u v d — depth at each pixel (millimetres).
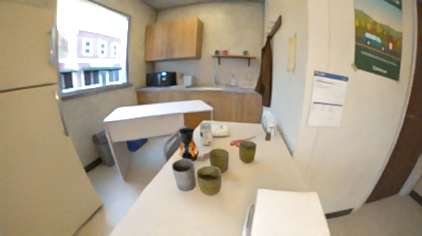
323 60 567
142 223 274
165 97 2154
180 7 2185
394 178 841
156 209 335
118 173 1268
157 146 2040
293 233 179
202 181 390
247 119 2182
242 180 519
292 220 206
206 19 2262
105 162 1302
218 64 2516
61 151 500
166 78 2207
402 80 533
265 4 1980
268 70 1451
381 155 697
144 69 2276
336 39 528
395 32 453
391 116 610
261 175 551
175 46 2143
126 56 1775
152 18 2132
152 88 2164
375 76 555
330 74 581
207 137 750
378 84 565
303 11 550
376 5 426
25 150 266
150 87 2335
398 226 584
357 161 717
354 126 650
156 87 2322
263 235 180
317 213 213
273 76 1407
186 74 2598
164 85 2244
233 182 506
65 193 473
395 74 529
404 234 494
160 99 2123
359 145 683
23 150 255
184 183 419
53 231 302
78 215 523
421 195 682
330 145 691
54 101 455
